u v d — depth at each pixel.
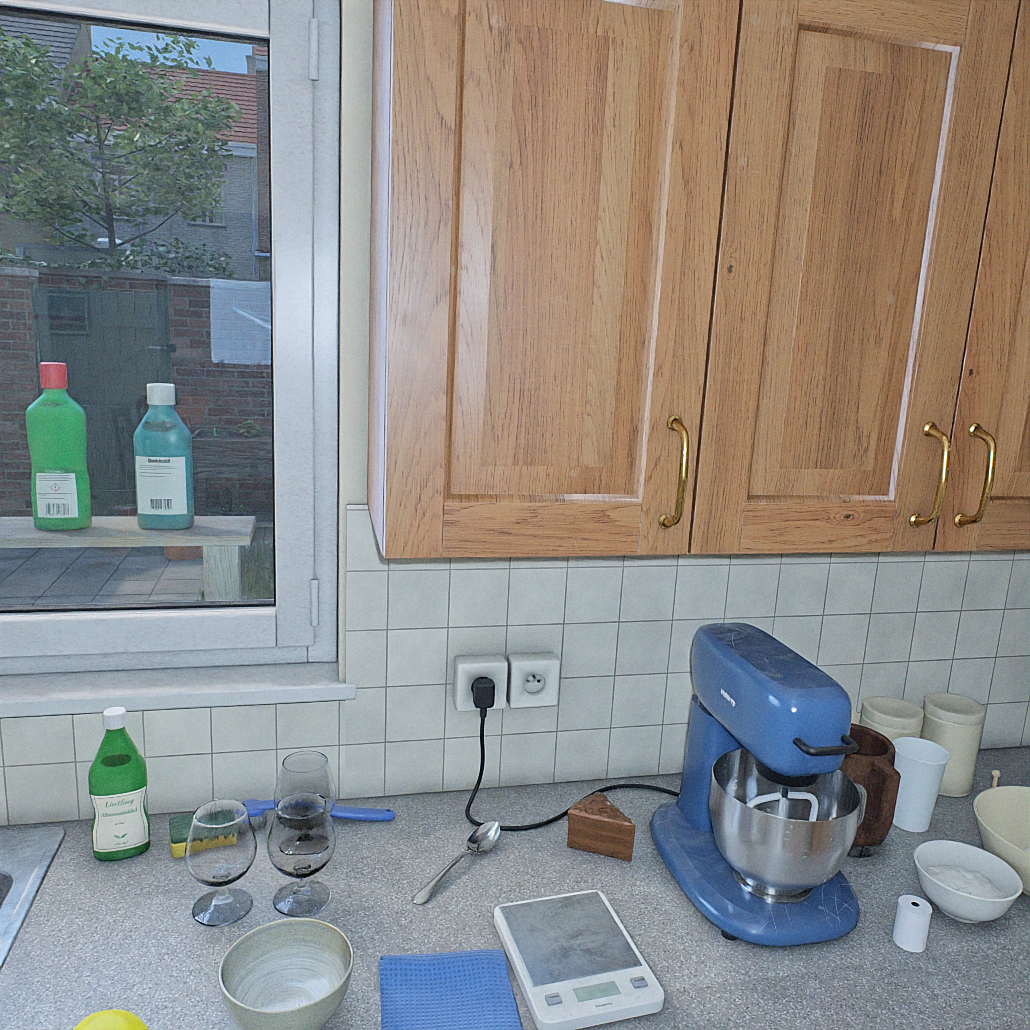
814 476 1.148
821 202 1.062
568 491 1.076
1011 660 1.706
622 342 1.044
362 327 1.288
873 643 1.620
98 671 1.395
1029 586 1.676
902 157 1.074
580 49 0.957
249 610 1.426
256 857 1.276
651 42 0.976
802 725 1.099
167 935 1.108
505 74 0.945
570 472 1.066
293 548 1.400
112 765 1.222
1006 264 1.140
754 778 1.301
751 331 1.077
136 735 1.337
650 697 1.534
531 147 0.968
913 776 1.407
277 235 1.291
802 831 1.101
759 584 1.535
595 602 1.468
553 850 1.331
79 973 1.037
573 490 1.078
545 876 1.266
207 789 1.382
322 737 1.408
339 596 1.383
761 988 1.069
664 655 1.522
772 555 1.528
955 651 1.669
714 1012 1.027
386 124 0.976
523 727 1.489
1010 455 1.213
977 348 1.158
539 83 0.955
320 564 1.438
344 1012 0.999
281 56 1.240
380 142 1.061
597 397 1.051
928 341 1.138
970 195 1.105
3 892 1.216
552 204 0.987
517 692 1.425
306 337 1.332
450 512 1.039
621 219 1.010
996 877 1.249
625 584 1.473
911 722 1.486
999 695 1.719
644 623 1.499
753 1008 1.036
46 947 1.077
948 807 1.514
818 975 1.096
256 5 1.218
